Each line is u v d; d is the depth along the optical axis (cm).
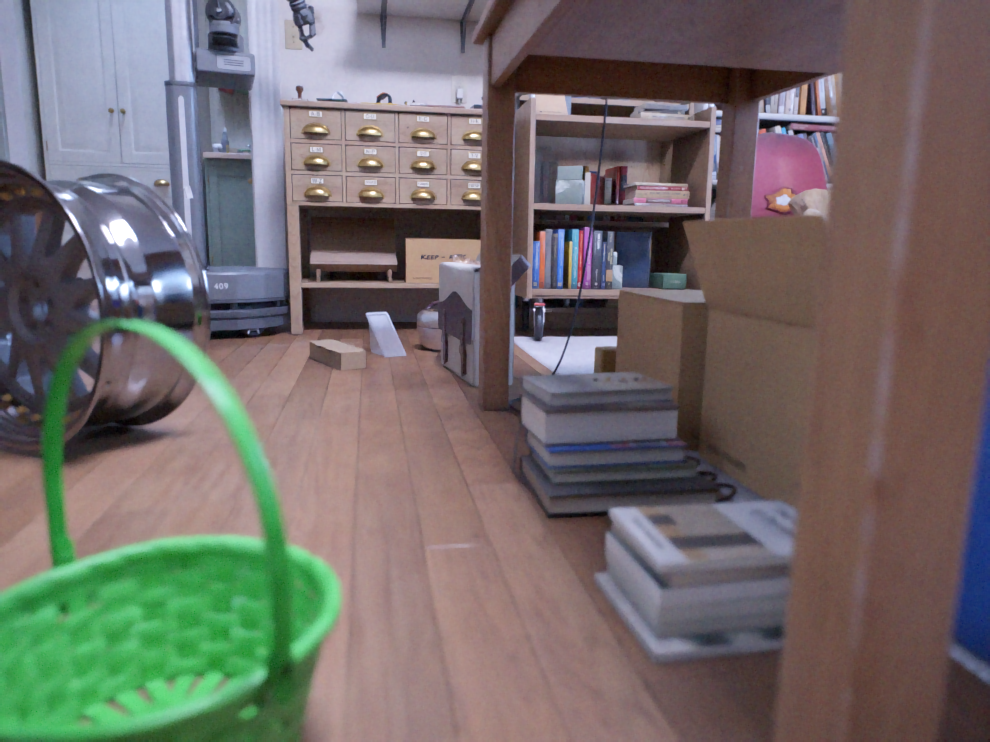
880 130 33.5
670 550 66.0
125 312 112.2
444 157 267.8
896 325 33.1
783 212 279.3
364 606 71.3
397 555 83.0
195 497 100.1
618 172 298.0
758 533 70.3
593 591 75.2
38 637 51.7
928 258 32.8
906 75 31.9
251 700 41.6
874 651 36.2
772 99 303.0
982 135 32.1
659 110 265.0
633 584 69.6
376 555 82.9
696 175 270.6
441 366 207.7
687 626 65.2
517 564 81.2
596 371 159.3
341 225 289.4
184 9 244.1
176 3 242.8
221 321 251.1
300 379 185.1
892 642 36.3
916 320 33.2
